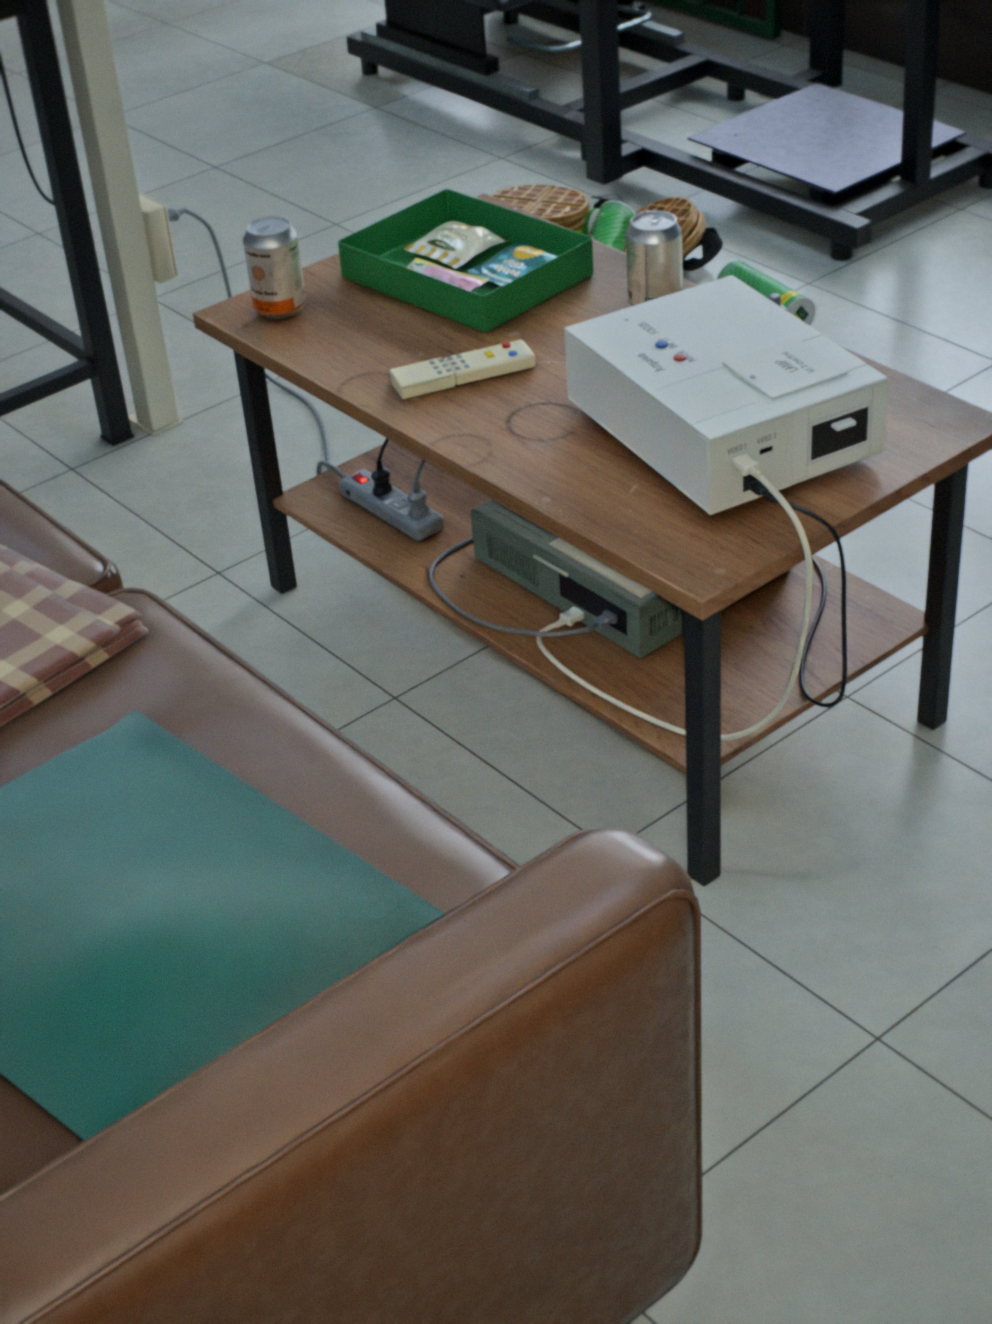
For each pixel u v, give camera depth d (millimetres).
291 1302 1311
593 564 2369
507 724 2503
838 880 2243
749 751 2431
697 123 3984
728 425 2026
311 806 1718
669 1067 1508
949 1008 2081
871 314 3299
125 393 3247
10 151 4103
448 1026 1334
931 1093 1992
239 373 2570
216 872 1523
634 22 4017
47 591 1974
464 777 2427
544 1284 1520
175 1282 1228
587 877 1428
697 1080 1571
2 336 3439
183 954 1458
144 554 2864
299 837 1606
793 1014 2089
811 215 3459
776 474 2077
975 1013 2073
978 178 3667
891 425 2203
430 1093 1324
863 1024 2071
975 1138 1944
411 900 1601
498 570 2499
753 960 2154
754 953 2162
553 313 2464
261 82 4319
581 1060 1418
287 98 4233
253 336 2467
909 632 2351
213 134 4101
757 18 4335
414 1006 1340
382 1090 1301
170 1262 1222
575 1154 1467
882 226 3560
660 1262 1636
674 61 4138
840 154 3576
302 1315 1328
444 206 2671
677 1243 1641
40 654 1891
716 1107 1997
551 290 2491
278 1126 1270
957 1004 2084
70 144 2838
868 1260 1841
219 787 1636
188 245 3681
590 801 2377
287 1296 1305
